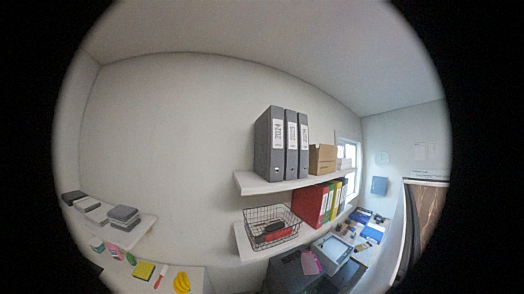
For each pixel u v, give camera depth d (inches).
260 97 27.79
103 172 11.73
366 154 52.00
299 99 32.84
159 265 13.17
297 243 15.46
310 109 34.41
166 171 19.22
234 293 18.44
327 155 20.49
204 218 21.20
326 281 13.95
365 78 22.01
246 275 22.78
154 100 18.51
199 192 21.46
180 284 9.51
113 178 13.20
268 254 13.30
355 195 48.96
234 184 24.26
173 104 20.30
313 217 19.76
